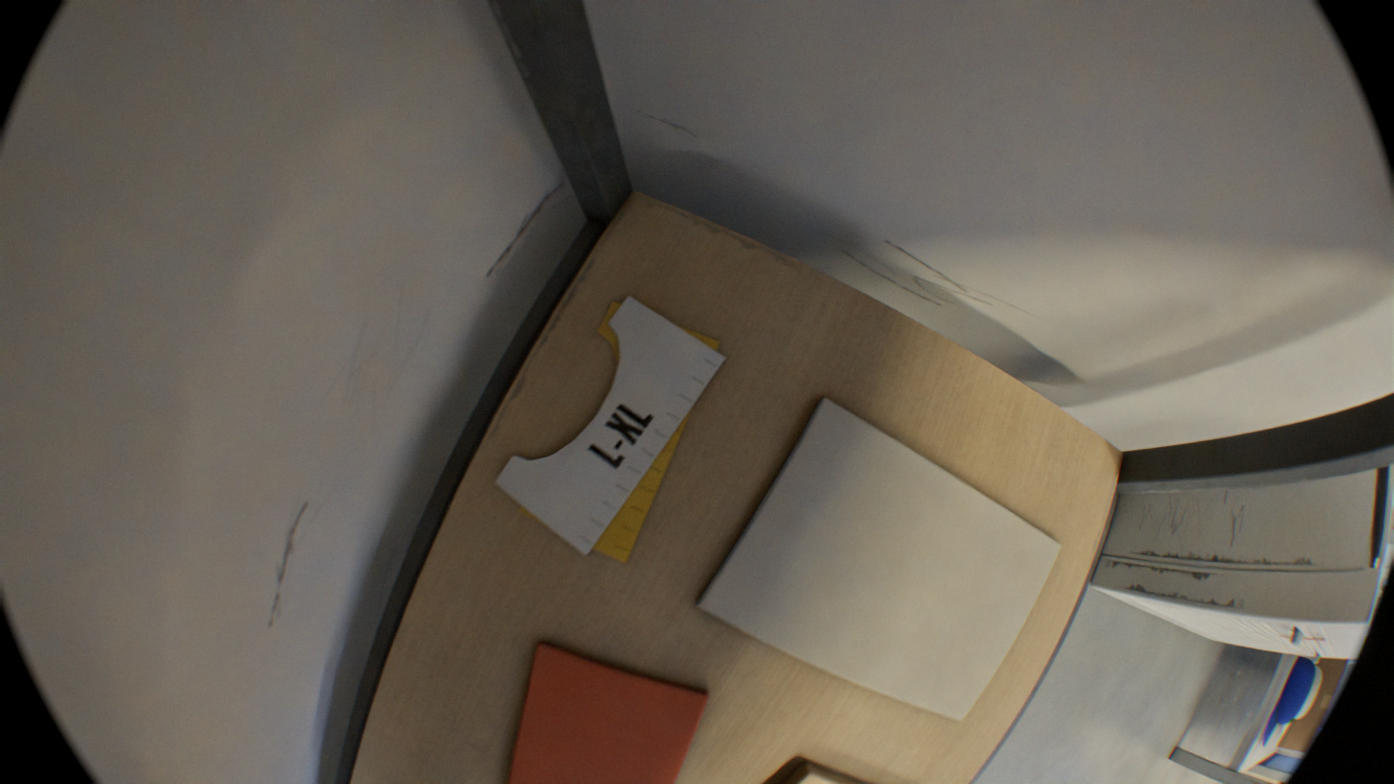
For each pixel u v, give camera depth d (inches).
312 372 9.82
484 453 14.28
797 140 14.08
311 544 11.50
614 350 14.82
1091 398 16.97
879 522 13.04
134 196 3.04
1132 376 13.44
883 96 10.45
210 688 6.06
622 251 15.69
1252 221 4.47
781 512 13.27
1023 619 11.83
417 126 9.55
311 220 7.89
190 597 5.96
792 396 14.35
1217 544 10.36
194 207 4.62
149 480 4.76
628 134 18.34
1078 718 17.38
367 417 12.86
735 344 14.80
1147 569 14.99
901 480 13.30
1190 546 12.37
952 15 6.92
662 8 10.75
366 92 7.44
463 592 13.22
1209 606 9.00
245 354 7.33
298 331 8.85
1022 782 16.52
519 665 12.61
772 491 13.44
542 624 12.96
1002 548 12.54
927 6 7.07
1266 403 7.25
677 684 12.22
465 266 14.73
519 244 17.28
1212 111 3.72
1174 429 13.61
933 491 13.16
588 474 13.87
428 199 11.45
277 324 8.08
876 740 11.45
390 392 13.62
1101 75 5.60
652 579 13.24
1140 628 18.48
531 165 15.26
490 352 19.06
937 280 17.12
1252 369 7.25
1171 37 3.33
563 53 8.72
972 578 12.39
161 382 4.94
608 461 13.94
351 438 12.37
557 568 13.39
